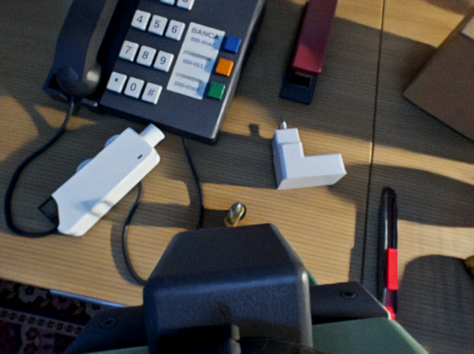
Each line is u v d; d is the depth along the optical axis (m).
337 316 0.074
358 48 0.387
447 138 0.351
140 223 0.305
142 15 0.324
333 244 0.306
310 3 0.340
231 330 0.052
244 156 0.333
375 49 0.387
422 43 0.394
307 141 0.342
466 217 0.321
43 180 0.314
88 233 0.299
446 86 0.316
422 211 0.321
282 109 0.353
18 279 0.284
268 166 0.330
